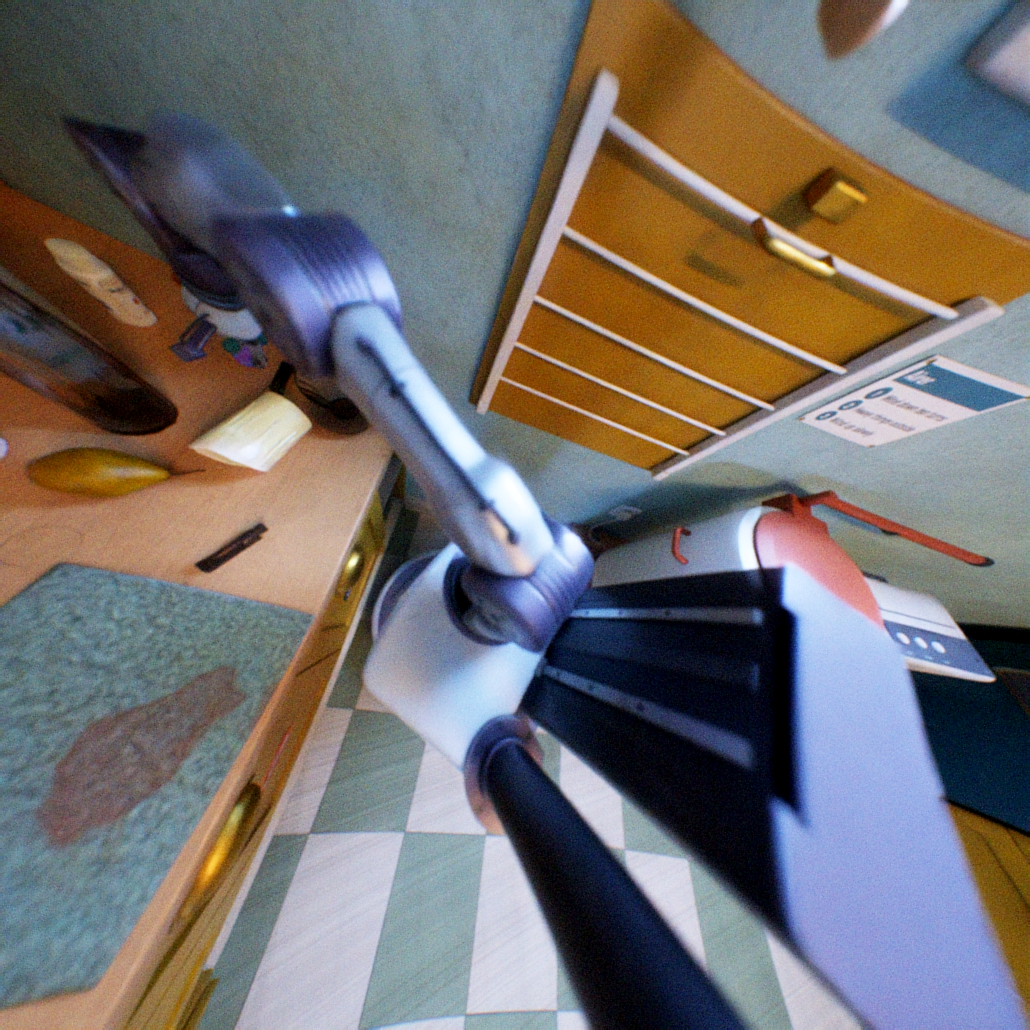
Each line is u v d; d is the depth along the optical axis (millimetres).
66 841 299
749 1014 1169
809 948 122
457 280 458
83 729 320
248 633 376
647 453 718
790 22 273
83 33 361
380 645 313
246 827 374
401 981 921
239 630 374
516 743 302
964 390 498
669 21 265
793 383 500
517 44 291
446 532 244
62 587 349
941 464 638
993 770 1305
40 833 298
